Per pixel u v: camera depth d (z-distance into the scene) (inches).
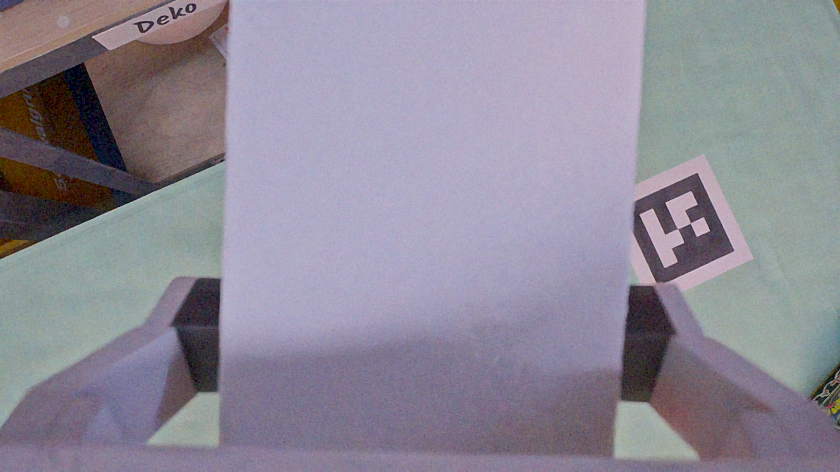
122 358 3.73
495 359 3.89
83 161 24.86
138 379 3.87
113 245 18.17
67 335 17.98
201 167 32.89
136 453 2.78
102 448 2.82
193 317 4.12
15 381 17.87
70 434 3.20
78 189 35.91
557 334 3.87
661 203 18.41
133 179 29.58
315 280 3.88
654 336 3.90
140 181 30.31
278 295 3.88
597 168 3.80
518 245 3.84
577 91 3.77
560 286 3.85
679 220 18.39
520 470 2.68
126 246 18.17
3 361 17.91
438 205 3.83
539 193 3.82
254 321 3.90
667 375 4.00
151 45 32.46
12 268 18.09
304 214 3.85
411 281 3.87
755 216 18.43
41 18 16.44
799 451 3.05
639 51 3.75
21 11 16.44
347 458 2.76
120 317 18.03
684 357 3.81
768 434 3.14
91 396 3.44
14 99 32.96
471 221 3.83
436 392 3.91
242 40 3.79
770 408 3.30
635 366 4.07
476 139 3.80
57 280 18.08
